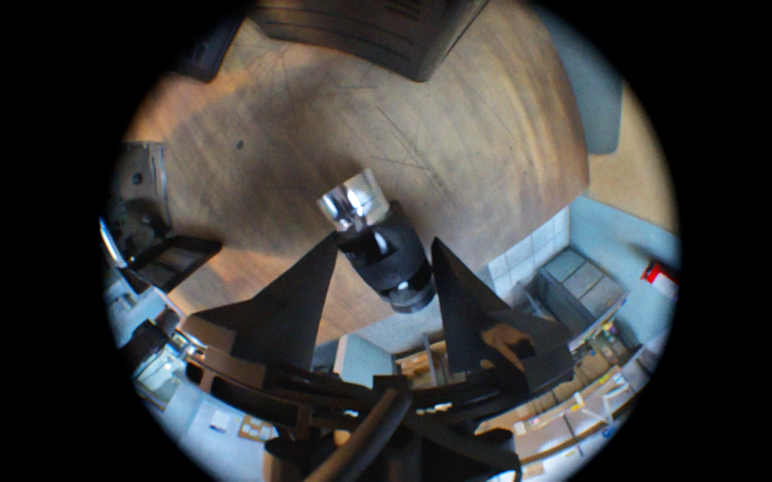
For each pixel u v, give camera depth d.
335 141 0.080
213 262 0.117
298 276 0.058
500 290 1.444
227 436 0.847
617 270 0.600
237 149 0.072
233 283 0.132
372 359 1.627
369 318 0.158
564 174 0.086
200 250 0.096
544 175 0.089
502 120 0.072
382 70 0.059
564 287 0.984
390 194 0.098
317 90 0.062
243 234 0.105
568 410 0.512
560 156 0.079
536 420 0.579
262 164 0.081
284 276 0.057
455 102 0.069
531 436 0.581
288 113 0.067
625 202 0.054
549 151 0.079
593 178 0.081
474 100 0.067
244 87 0.051
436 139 0.081
